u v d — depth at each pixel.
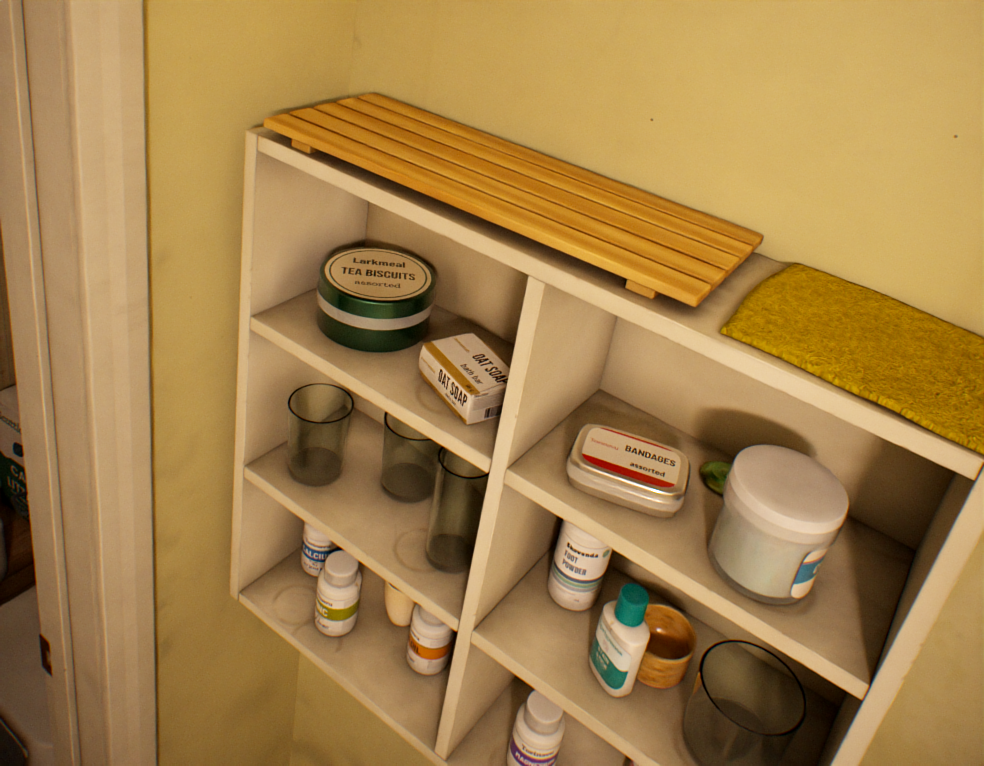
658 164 0.788
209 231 0.890
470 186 0.741
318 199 0.932
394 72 0.939
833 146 0.695
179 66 0.785
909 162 0.666
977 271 0.660
